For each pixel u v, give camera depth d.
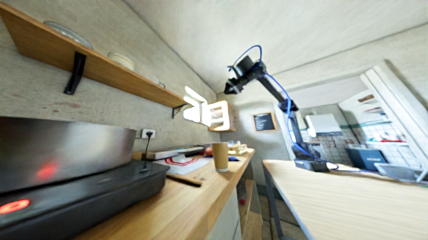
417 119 0.756
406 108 0.794
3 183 0.106
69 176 0.140
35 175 0.120
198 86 1.380
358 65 1.003
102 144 0.179
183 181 0.225
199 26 0.822
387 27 0.866
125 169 0.191
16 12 0.219
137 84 0.491
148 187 0.154
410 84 0.813
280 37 0.928
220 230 0.188
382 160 1.935
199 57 1.127
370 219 0.185
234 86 0.384
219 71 1.364
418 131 0.756
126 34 0.630
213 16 0.758
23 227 0.073
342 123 2.602
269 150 1.264
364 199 0.244
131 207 0.141
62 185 0.124
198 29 0.844
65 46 0.291
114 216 0.125
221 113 1.479
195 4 0.689
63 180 0.136
